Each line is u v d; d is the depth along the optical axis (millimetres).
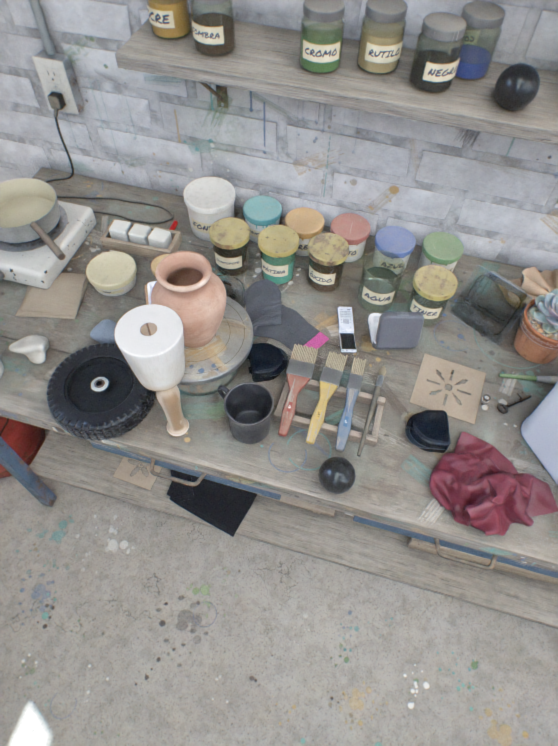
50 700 1487
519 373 1099
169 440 995
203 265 879
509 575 1511
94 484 1633
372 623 1617
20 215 1212
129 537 1744
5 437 1694
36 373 1071
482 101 860
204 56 920
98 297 1187
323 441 1002
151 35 957
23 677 1517
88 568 1686
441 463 961
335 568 1704
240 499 1609
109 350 1046
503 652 1581
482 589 1489
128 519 1777
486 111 844
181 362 805
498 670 1555
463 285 1233
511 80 800
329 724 1472
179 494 1613
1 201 1223
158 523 1771
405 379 1084
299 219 1232
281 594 1657
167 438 998
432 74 839
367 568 1513
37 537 1737
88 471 1656
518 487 894
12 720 1460
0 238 1152
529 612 1458
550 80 902
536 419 945
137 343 747
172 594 1649
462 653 1577
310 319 1166
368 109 873
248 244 1292
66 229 1210
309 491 946
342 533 1567
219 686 1516
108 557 1707
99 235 1298
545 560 889
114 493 1619
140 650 1562
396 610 1639
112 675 1525
